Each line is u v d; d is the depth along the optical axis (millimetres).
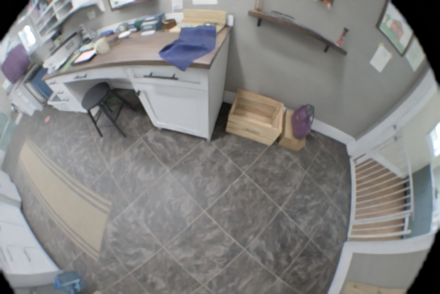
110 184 1066
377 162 1165
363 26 243
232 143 1212
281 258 873
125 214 985
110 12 565
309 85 886
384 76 396
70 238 838
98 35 756
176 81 647
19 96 928
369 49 343
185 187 1078
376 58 349
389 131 611
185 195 1056
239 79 1089
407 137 541
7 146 1158
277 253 891
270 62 851
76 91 962
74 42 674
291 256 873
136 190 1058
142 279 796
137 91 775
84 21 568
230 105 1359
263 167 1140
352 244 744
